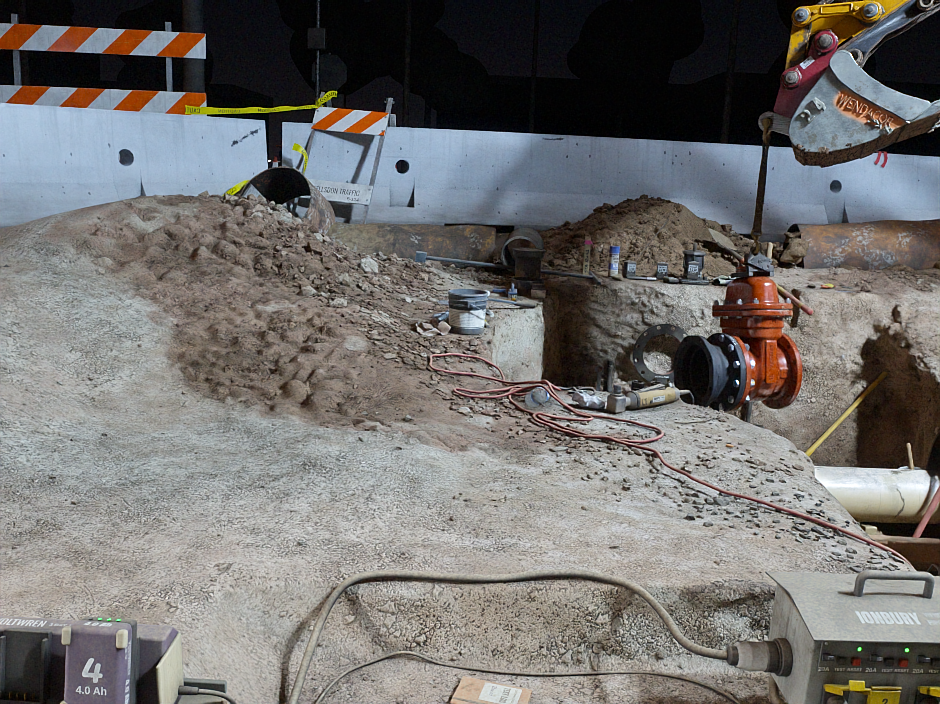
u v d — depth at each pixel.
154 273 4.082
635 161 7.091
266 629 1.742
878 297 5.619
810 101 3.744
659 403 3.221
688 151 7.142
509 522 2.075
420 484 2.261
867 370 5.666
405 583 1.787
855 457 5.607
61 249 3.955
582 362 5.634
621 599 1.765
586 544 1.966
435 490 2.245
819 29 4.062
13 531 1.951
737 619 1.767
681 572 1.825
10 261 3.840
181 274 4.101
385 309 4.171
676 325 5.571
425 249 6.177
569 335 5.619
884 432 5.580
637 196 7.129
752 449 2.748
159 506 2.105
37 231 4.127
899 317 5.554
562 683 1.698
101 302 3.598
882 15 3.782
